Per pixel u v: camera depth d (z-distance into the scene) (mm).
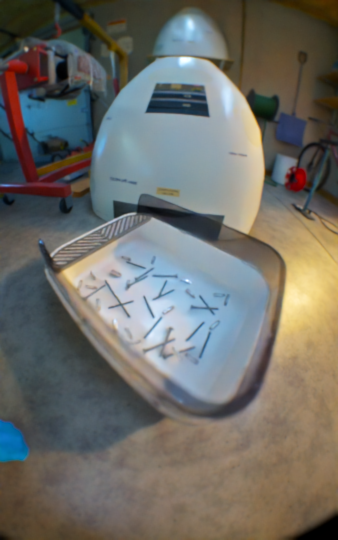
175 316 379
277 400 177
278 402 173
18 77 524
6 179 1557
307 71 981
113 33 1293
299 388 182
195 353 297
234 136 501
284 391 189
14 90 488
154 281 474
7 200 883
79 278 464
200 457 118
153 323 362
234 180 546
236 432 146
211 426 165
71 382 232
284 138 1554
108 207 718
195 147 529
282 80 1193
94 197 760
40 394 196
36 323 330
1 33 971
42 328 323
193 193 585
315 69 914
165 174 580
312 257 550
